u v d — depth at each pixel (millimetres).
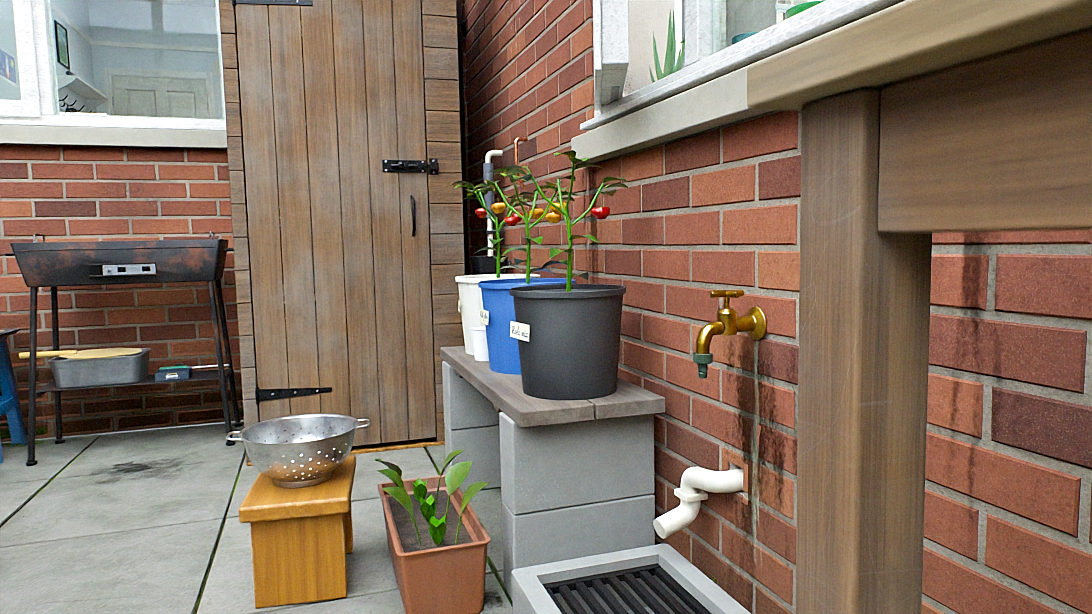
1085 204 241
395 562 1574
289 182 2461
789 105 372
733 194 1278
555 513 1506
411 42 2553
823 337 357
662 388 1580
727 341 1321
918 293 344
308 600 1532
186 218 3011
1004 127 268
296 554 1519
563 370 1482
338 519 1532
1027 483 770
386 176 2564
